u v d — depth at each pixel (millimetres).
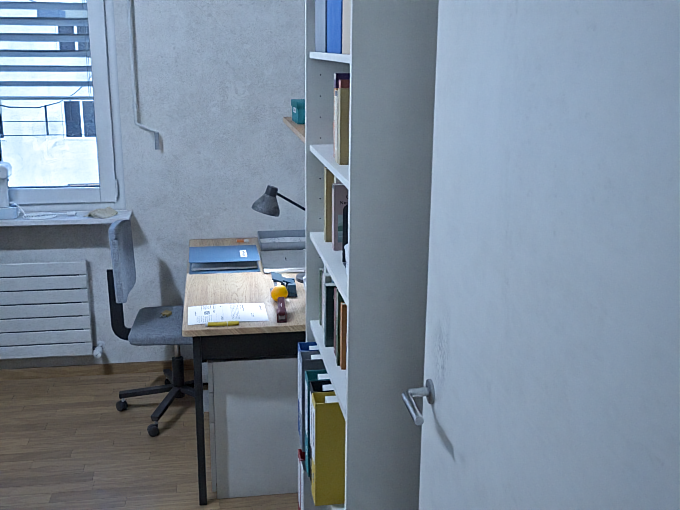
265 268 3551
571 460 990
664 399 780
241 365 2991
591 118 909
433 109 1696
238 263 3658
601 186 891
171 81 3953
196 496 3134
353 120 1674
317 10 2258
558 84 991
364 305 1785
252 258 3591
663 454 785
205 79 3977
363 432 1867
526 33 1085
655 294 789
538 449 1091
